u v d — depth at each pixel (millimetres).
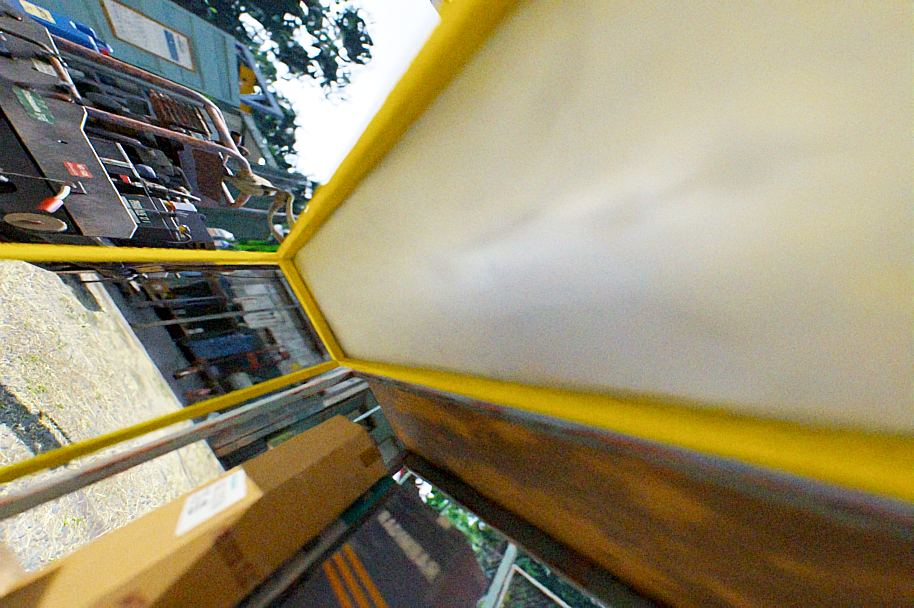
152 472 1291
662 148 109
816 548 185
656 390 150
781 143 89
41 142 628
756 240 102
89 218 650
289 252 455
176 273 1081
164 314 4299
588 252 144
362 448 454
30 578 274
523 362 210
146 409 1651
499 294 198
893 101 74
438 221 209
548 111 130
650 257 127
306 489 374
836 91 79
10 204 577
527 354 204
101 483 932
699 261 115
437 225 212
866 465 92
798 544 191
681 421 133
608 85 112
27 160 612
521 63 129
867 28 73
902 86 73
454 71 149
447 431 507
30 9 1033
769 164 93
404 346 338
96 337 1572
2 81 610
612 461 272
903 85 72
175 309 4417
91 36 1184
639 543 294
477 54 141
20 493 299
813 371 106
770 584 216
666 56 98
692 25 91
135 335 2316
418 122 184
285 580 324
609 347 158
